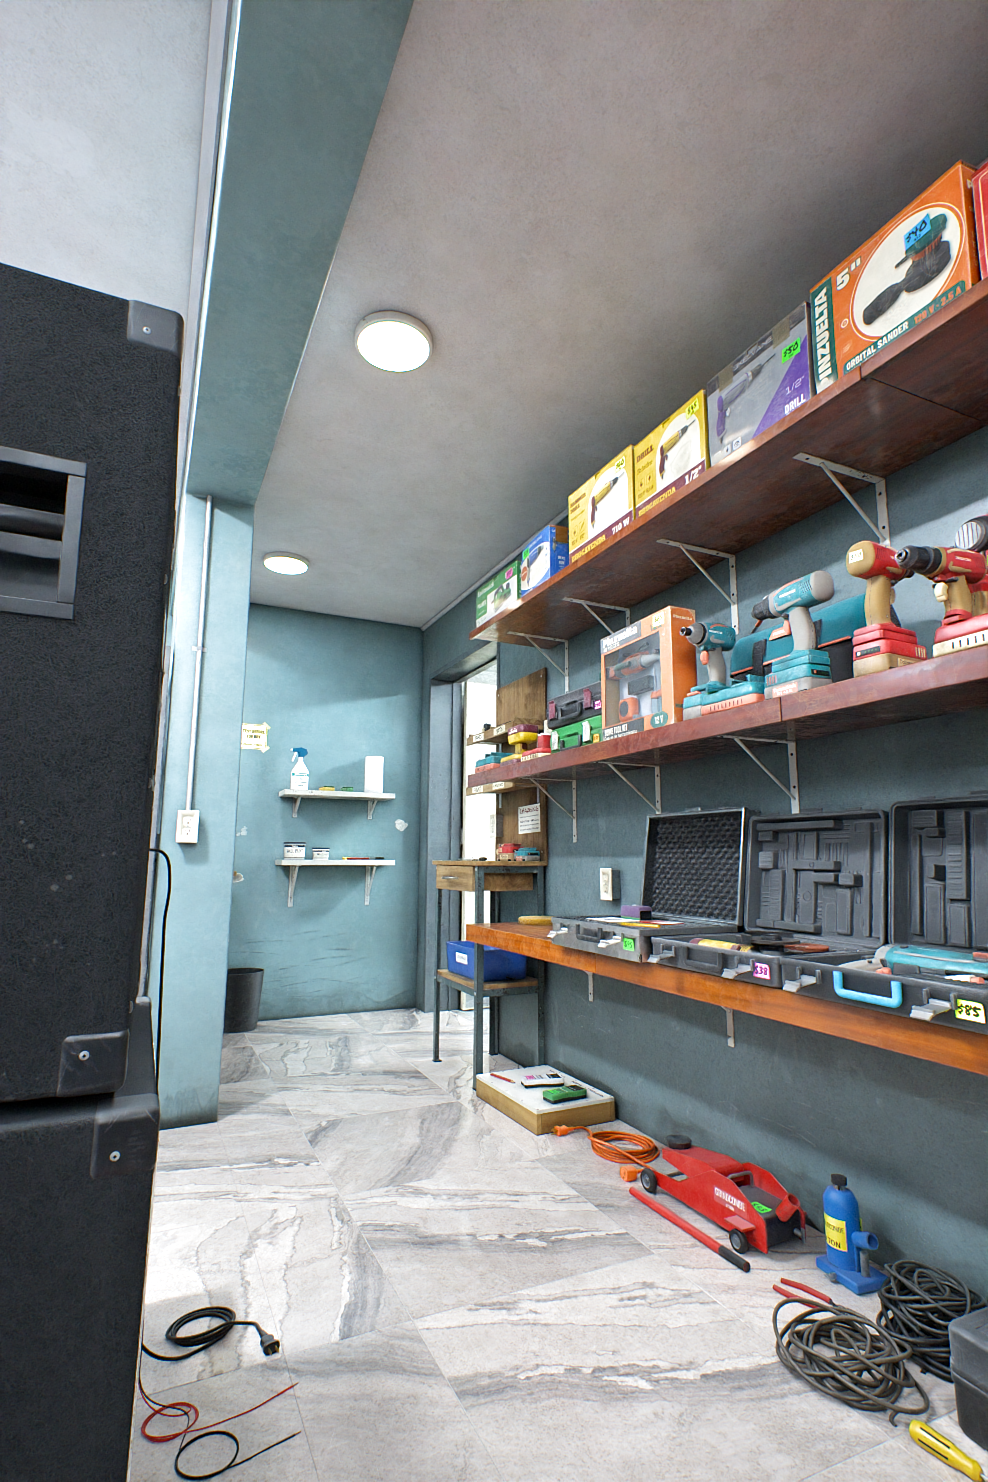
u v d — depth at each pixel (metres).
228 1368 1.355
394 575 4.031
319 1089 2.950
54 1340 0.479
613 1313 1.517
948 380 1.470
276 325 1.953
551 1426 1.221
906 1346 1.362
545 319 2.125
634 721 2.093
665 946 1.825
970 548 1.473
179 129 1.759
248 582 2.896
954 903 1.565
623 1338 1.440
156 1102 0.533
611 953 1.990
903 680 1.317
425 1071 3.200
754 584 2.211
